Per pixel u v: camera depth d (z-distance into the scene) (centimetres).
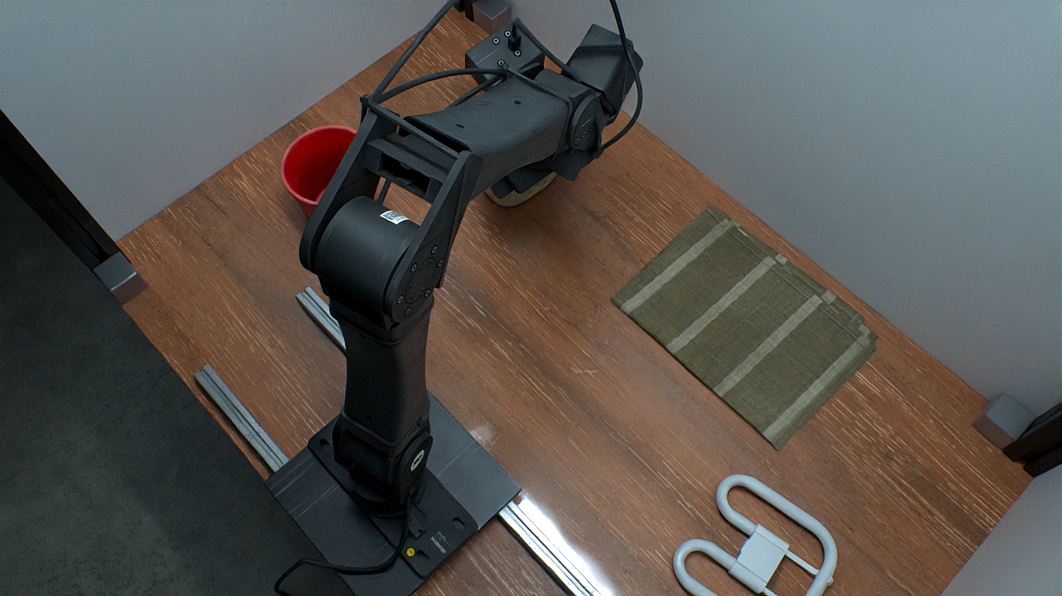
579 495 93.0
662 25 98.0
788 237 106.0
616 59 82.2
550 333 101.5
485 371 99.5
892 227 90.8
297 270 105.5
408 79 118.5
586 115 76.2
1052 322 82.6
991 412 93.0
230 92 104.6
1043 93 68.0
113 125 95.5
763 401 97.1
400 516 88.6
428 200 58.3
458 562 90.1
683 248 105.8
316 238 59.0
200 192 110.7
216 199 110.2
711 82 97.9
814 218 99.7
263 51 104.0
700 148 107.9
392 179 59.1
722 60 94.1
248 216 109.0
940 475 93.6
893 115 80.9
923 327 97.6
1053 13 63.3
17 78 83.7
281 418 97.2
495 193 95.7
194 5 92.6
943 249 87.3
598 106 78.1
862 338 100.5
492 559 90.2
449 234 60.4
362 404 73.9
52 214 92.4
